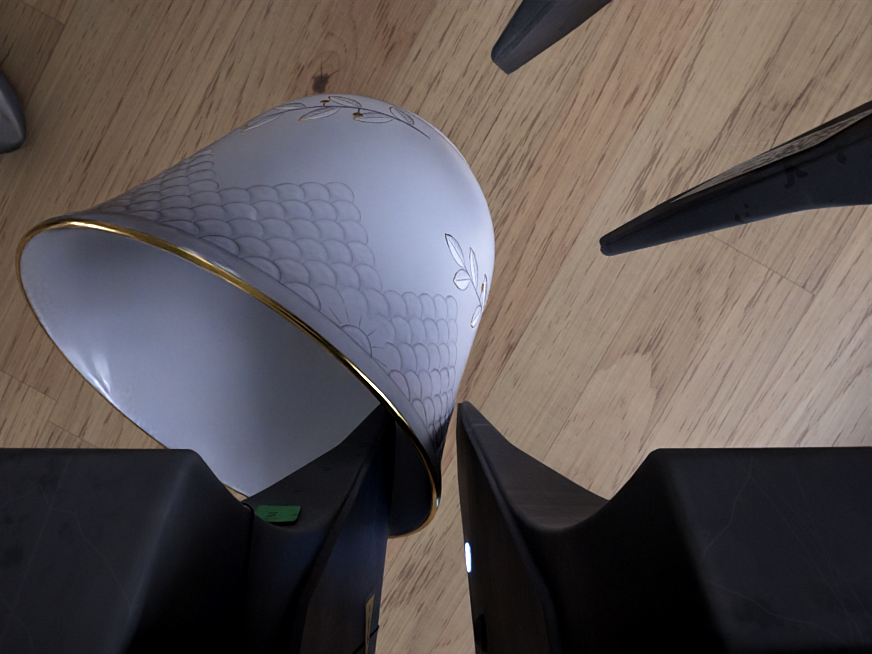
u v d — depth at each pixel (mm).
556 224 296
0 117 292
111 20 289
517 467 93
